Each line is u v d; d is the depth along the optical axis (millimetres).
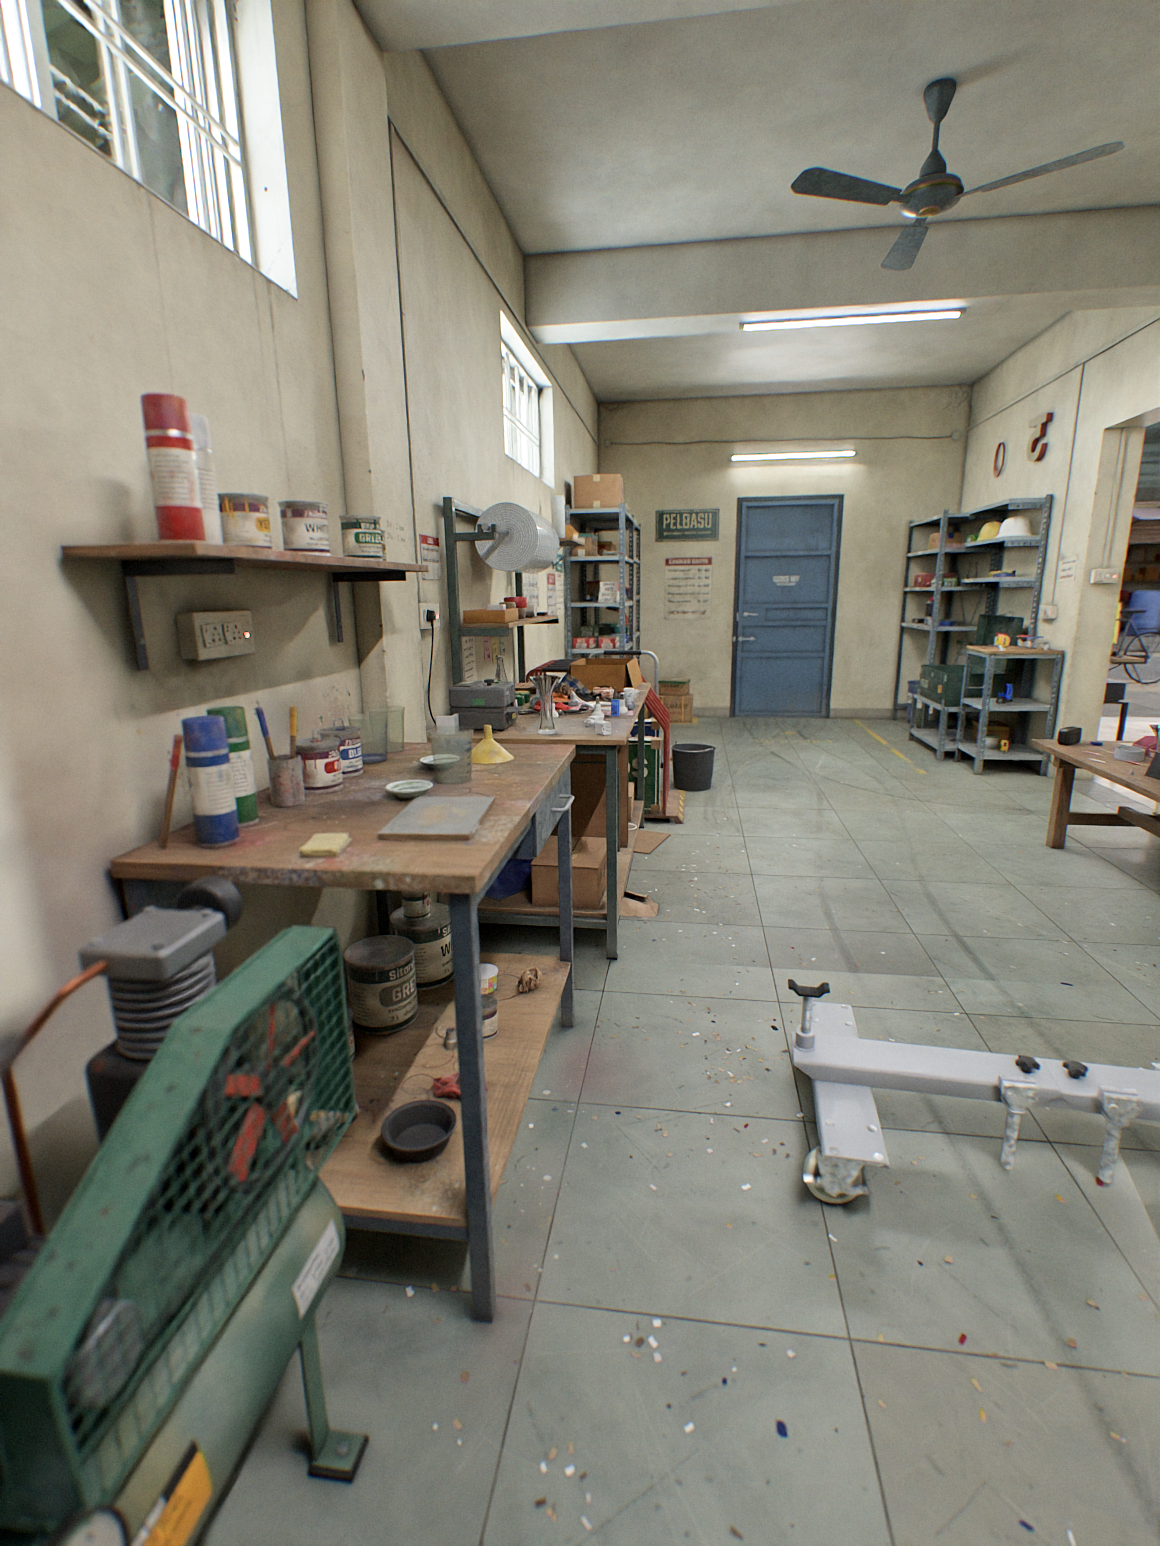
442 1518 1062
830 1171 1566
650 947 2762
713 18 2404
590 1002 2396
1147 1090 1634
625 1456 1136
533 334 4266
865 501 7105
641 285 4019
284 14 1699
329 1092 1115
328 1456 1125
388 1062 1741
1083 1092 1631
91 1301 620
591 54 2557
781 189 3435
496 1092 1631
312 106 1830
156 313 1318
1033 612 5378
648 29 2447
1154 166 3289
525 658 4058
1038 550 5400
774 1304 1374
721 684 7701
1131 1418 1178
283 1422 1189
